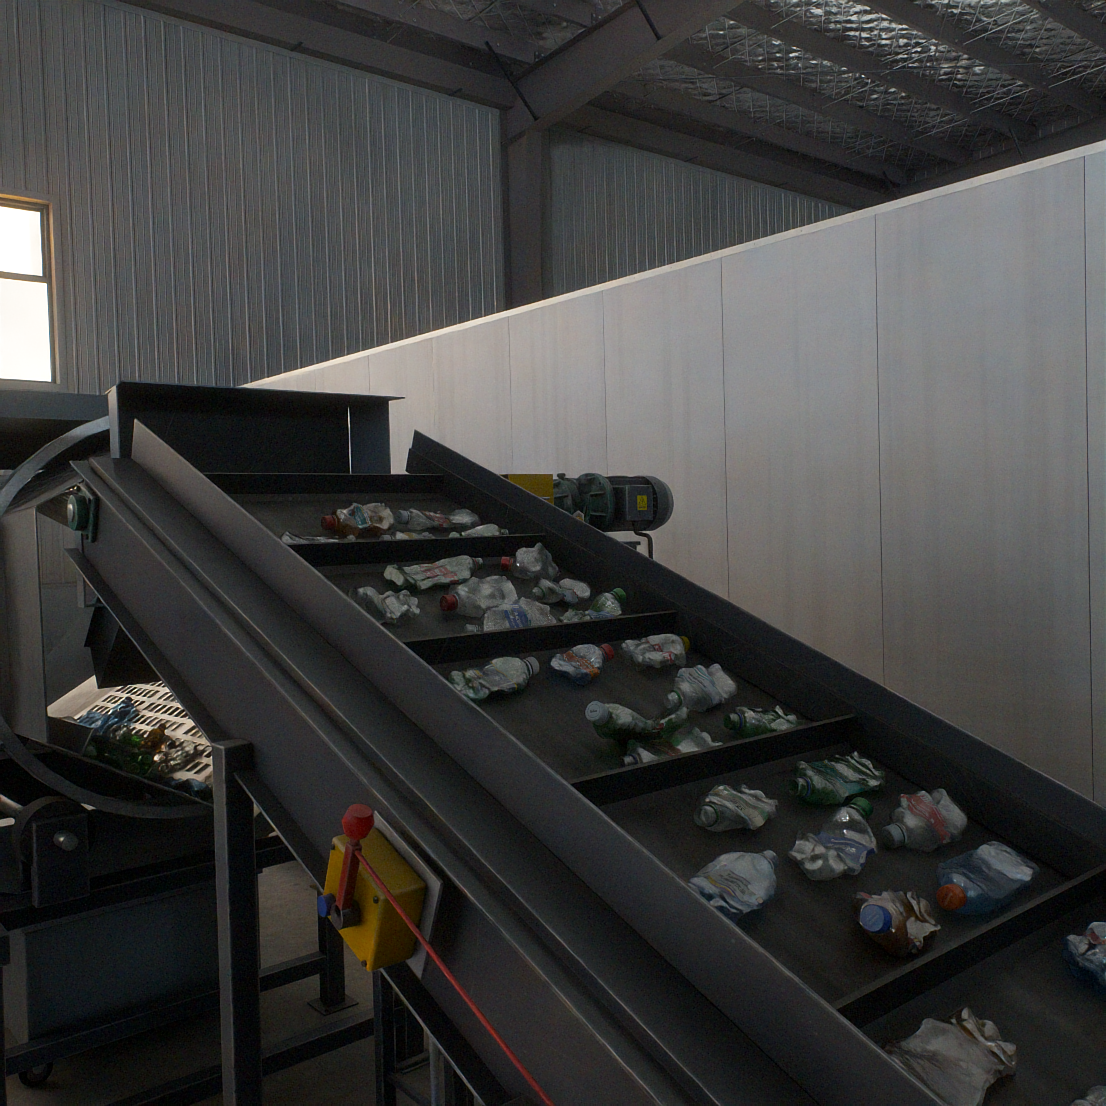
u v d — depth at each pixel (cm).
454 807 133.5
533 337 695.8
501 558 235.5
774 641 194.6
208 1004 358.6
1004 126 1837.3
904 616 491.2
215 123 1275.7
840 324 512.3
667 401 603.6
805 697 188.8
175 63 1245.1
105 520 230.1
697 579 590.8
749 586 562.1
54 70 1161.4
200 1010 356.9
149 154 1224.6
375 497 261.4
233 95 1290.1
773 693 194.3
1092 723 427.6
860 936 130.4
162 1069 348.2
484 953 124.5
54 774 292.8
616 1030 105.1
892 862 148.4
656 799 150.3
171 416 275.7
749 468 559.1
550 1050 115.4
